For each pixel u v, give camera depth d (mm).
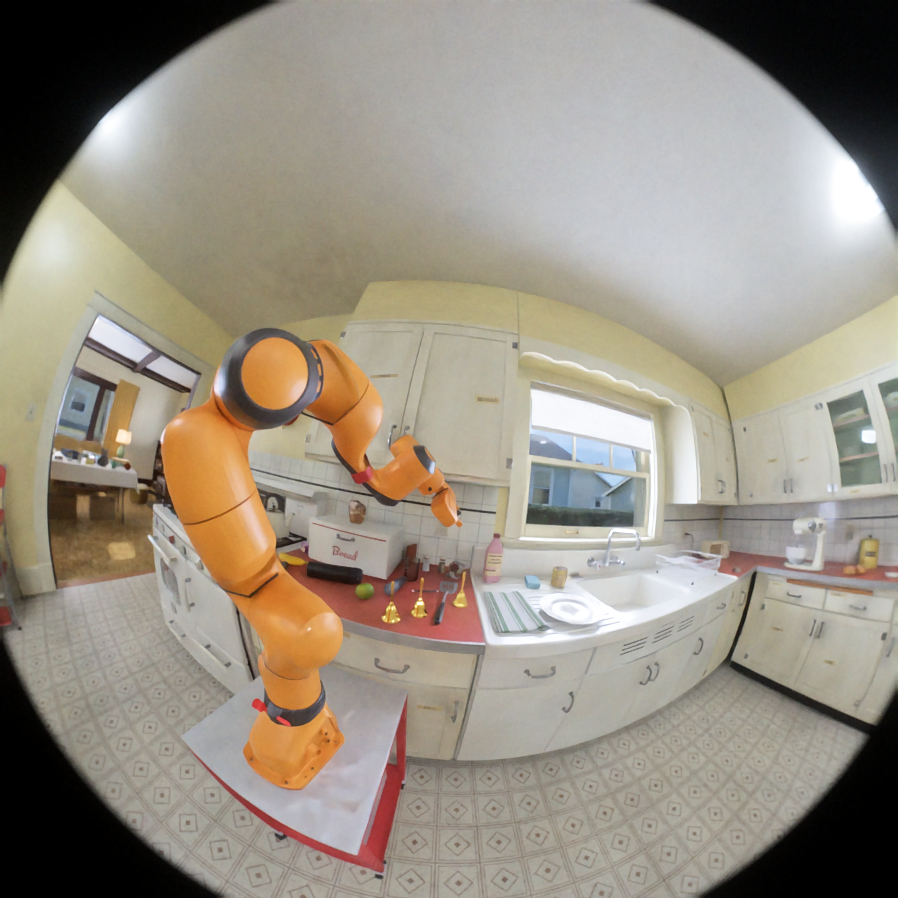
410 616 542
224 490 128
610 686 422
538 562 1026
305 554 787
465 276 996
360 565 759
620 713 384
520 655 427
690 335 824
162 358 1067
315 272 874
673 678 401
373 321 963
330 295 1103
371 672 430
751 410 748
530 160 290
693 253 347
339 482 1122
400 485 484
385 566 764
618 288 797
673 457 1137
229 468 136
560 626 524
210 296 691
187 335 731
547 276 891
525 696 427
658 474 1182
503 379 919
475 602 692
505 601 707
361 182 386
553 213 513
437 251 829
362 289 1091
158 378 1389
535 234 650
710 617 453
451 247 800
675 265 472
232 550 131
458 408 890
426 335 938
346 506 1103
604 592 913
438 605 640
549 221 560
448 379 910
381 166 327
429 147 266
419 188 461
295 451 1147
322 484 1116
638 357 1016
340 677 332
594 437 1233
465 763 368
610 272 720
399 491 490
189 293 535
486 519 1120
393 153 275
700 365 1011
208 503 111
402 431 859
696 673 387
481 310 1004
